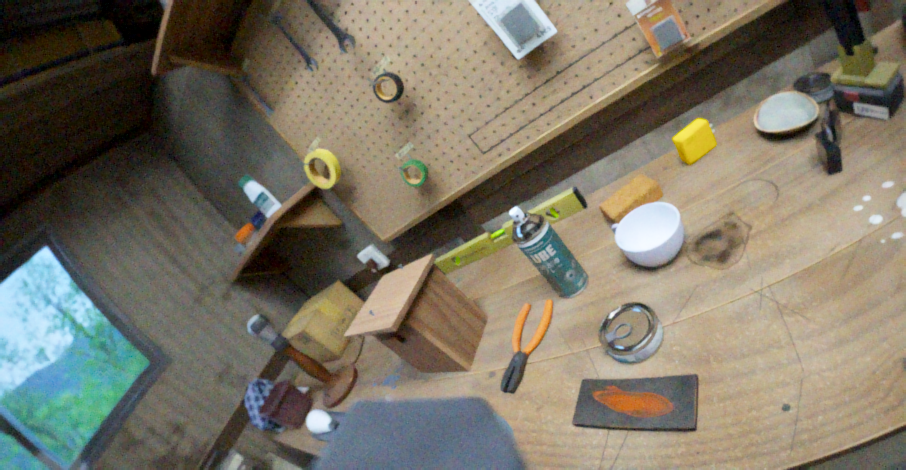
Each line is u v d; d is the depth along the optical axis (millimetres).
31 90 353
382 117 672
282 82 672
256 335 652
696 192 449
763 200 336
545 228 445
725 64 452
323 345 903
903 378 97
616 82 512
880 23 259
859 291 171
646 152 603
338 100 670
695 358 275
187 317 864
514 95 578
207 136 892
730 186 401
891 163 190
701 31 413
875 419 101
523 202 754
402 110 651
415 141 689
